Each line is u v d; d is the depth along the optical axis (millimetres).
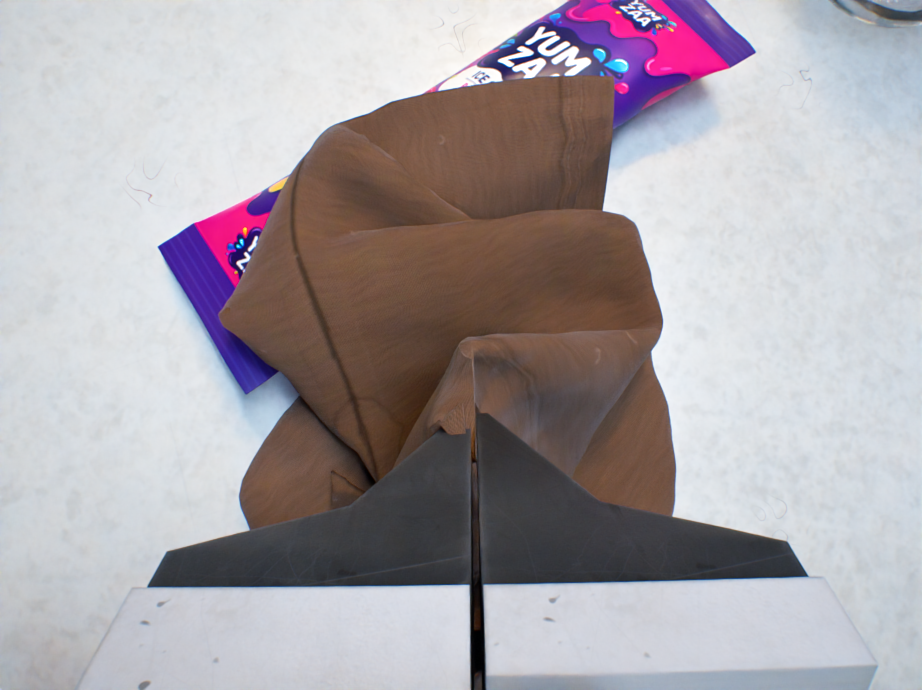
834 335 229
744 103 241
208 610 68
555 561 77
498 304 187
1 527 204
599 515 87
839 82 244
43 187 222
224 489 210
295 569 77
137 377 214
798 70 244
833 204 236
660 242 230
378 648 64
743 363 225
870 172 239
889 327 230
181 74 231
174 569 77
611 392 174
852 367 227
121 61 231
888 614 214
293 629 66
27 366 213
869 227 236
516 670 62
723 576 74
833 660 61
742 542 79
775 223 234
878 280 233
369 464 190
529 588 70
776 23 247
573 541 80
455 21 240
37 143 224
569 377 159
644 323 192
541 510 89
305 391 182
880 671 211
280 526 86
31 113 226
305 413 193
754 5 247
